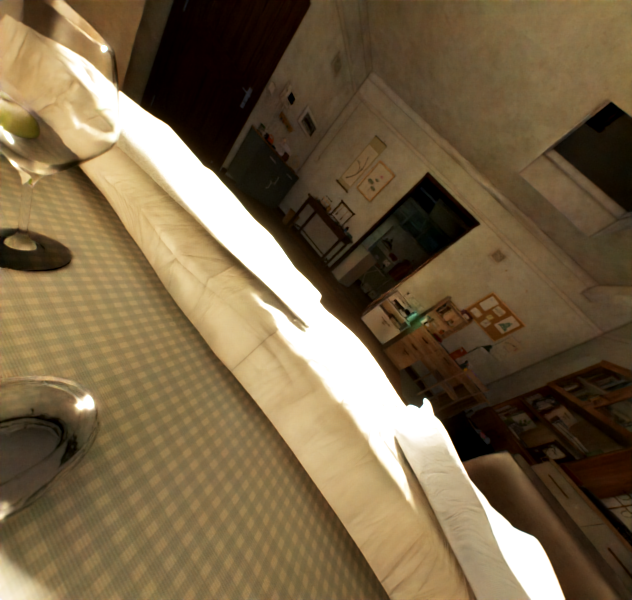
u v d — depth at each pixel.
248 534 0.210
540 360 2.771
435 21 1.821
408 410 0.427
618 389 1.649
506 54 1.575
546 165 2.139
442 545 0.237
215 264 0.282
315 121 3.078
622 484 1.387
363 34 2.558
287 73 2.372
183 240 0.273
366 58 2.839
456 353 2.666
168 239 0.261
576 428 1.872
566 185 2.103
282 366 0.258
